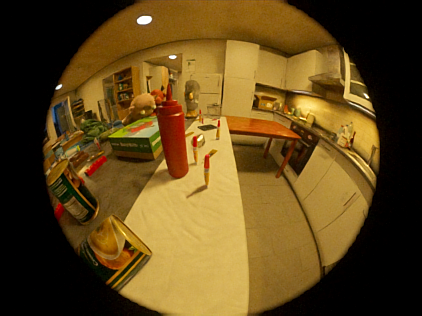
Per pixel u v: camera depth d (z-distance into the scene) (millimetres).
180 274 84
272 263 526
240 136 2226
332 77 499
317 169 816
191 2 435
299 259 472
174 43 1612
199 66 1945
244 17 717
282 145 1584
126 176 234
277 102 2019
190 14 708
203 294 60
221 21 906
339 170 523
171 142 193
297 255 517
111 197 170
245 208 1062
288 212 963
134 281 53
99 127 504
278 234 763
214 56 1797
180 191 216
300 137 1046
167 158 216
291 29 618
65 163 76
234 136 2238
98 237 51
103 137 385
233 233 145
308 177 941
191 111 742
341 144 557
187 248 121
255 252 648
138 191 201
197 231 147
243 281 76
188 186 230
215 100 1799
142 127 332
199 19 858
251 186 1345
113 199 168
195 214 174
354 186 320
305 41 725
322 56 615
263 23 749
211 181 247
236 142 2384
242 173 1566
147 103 419
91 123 441
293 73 1314
